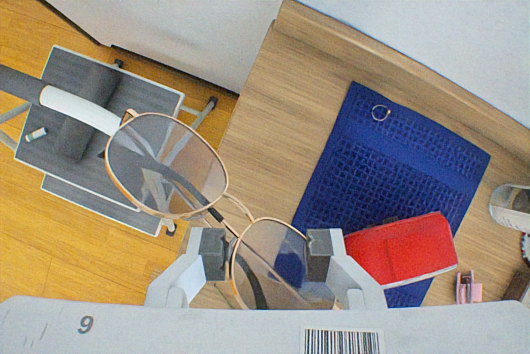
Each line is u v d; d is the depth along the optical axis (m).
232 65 0.766
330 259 0.144
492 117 0.378
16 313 0.108
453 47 0.304
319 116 0.432
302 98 0.428
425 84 0.377
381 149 0.441
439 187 0.454
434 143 0.446
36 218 1.193
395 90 0.436
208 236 0.151
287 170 0.438
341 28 0.353
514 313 0.109
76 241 1.216
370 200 0.448
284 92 0.426
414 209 0.454
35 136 0.704
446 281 0.475
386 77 0.412
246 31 0.509
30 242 1.202
